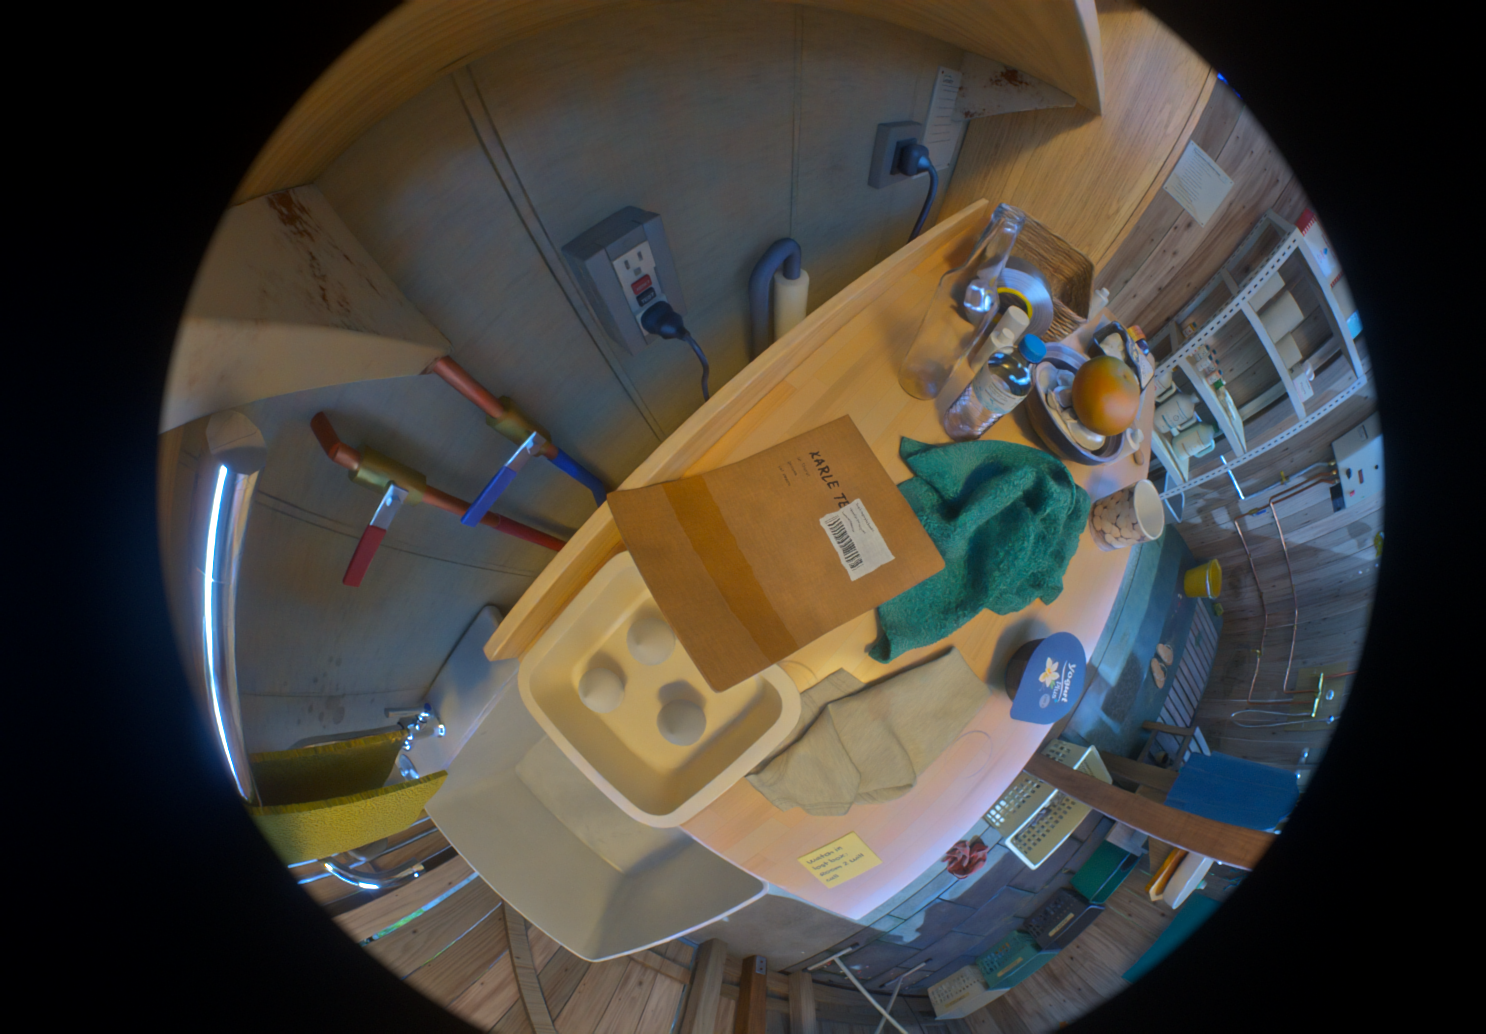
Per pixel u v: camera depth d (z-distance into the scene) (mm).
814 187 356
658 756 298
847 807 256
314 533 120
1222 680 704
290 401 71
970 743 296
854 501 378
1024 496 337
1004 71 197
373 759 85
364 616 197
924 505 377
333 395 106
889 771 268
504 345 225
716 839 268
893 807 277
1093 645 318
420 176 75
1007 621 339
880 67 208
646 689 322
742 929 725
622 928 263
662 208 246
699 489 370
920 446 398
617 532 363
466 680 350
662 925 252
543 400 302
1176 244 455
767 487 388
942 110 333
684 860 450
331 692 147
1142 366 410
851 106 257
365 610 197
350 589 172
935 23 82
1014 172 450
